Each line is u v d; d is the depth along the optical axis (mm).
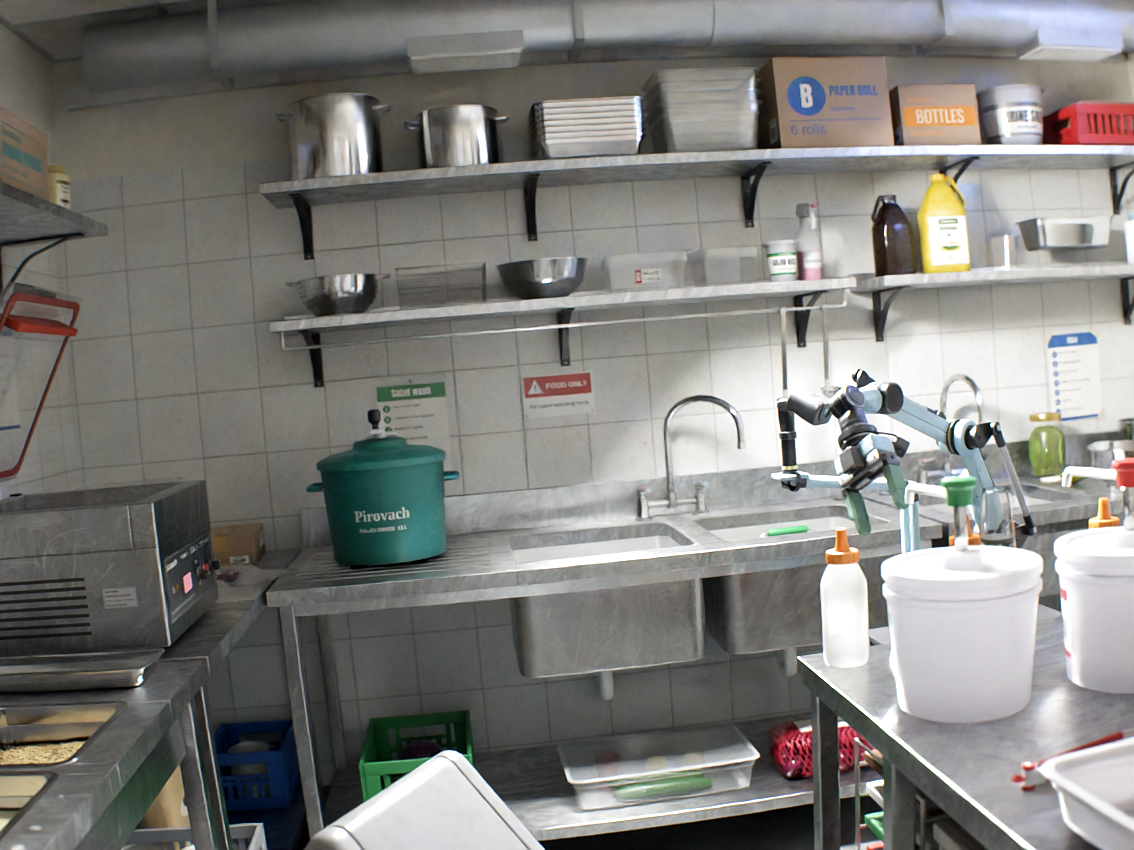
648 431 3410
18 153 2194
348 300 3047
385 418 3322
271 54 2828
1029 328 3528
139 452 3252
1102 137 3222
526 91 3319
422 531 2840
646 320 3115
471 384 3347
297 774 3157
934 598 1315
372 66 3223
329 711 3285
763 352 3435
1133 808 992
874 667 1609
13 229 2495
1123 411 3582
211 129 3225
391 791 1407
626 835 3112
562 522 3374
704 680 3469
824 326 3166
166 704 1690
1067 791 956
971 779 1141
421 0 2842
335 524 2847
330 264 3285
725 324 3418
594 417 3391
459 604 3377
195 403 3263
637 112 3085
